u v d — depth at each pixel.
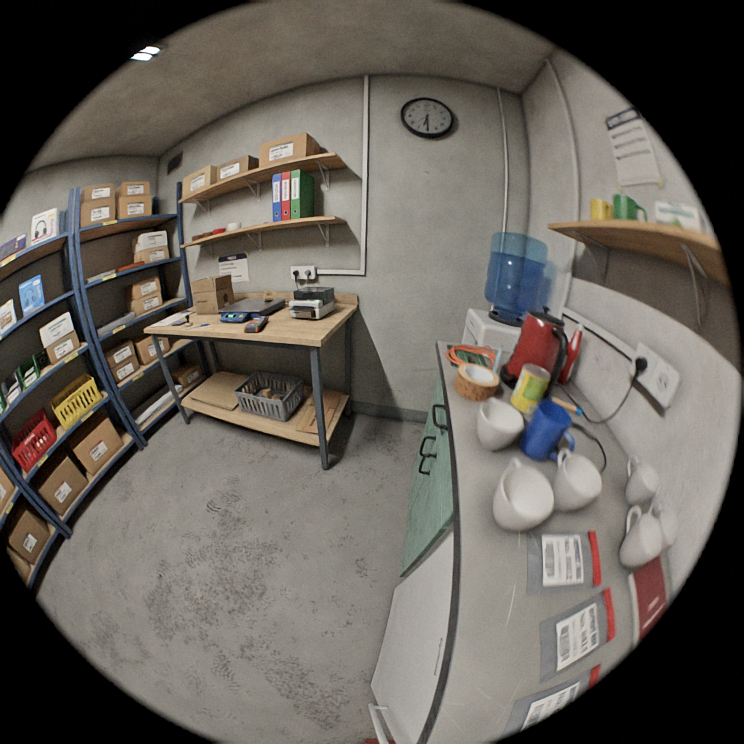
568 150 0.342
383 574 0.831
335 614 0.658
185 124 0.698
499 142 0.674
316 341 0.893
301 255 1.334
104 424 0.999
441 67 0.393
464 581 0.194
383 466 1.411
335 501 1.189
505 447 0.388
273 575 0.794
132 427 1.339
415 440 1.607
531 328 0.495
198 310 1.311
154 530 0.826
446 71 0.419
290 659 0.441
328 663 0.444
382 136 0.840
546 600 0.134
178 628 0.410
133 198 0.823
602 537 0.172
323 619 0.633
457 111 0.631
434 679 0.123
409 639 0.306
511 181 0.792
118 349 1.117
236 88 0.519
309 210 1.098
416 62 0.394
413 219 1.080
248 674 0.325
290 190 0.953
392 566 0.865
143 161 0.846
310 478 1.318
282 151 0.827
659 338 0.211
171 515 0.946
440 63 0.358
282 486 1.253
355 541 0.985
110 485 0.954
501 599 0.160
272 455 1.456
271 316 1.184
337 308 1.313
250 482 1.253
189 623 0.460
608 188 0.247
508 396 0.538
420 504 0.761
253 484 1.243
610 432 0.375
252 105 0.753
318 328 1.002
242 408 1.491
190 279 1.605
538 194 0.709
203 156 1.003
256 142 0.941
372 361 1.603
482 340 0.857
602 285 0.429
